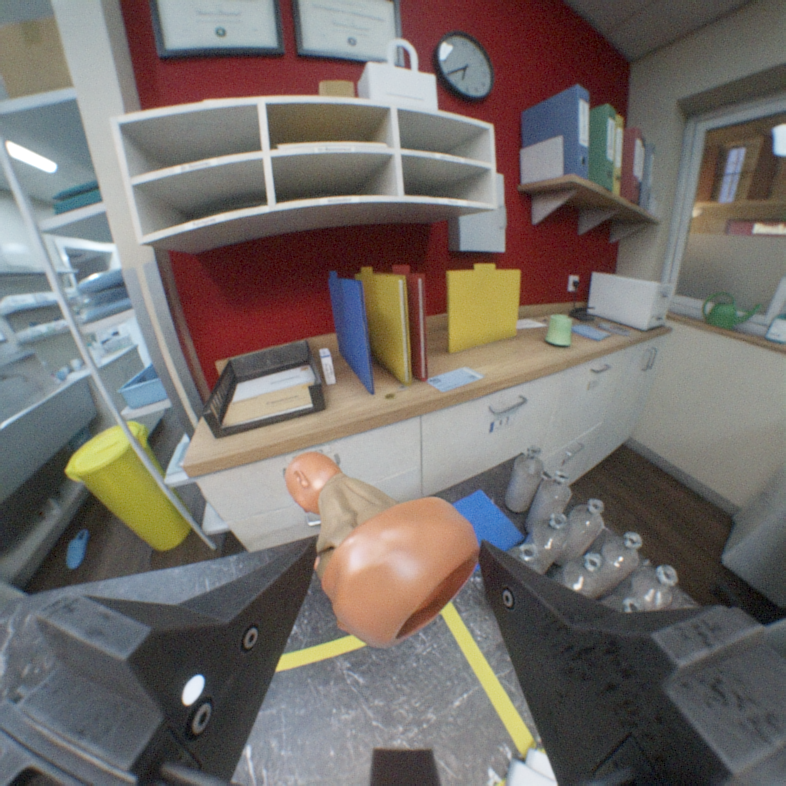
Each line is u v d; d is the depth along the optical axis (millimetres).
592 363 773
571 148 575
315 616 328
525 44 529
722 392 849
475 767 148
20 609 226
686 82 525
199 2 258
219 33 310
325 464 147
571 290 1169
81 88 227
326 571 77
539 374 653
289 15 340
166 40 277
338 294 634
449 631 299
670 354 1097
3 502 590
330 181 529
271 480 496
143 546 1042
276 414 529
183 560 1012
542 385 696
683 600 238
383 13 390
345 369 721
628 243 1137
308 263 724
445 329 988
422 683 237
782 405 601
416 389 590
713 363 871
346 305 580
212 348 717
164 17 250
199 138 317
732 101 482
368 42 428
